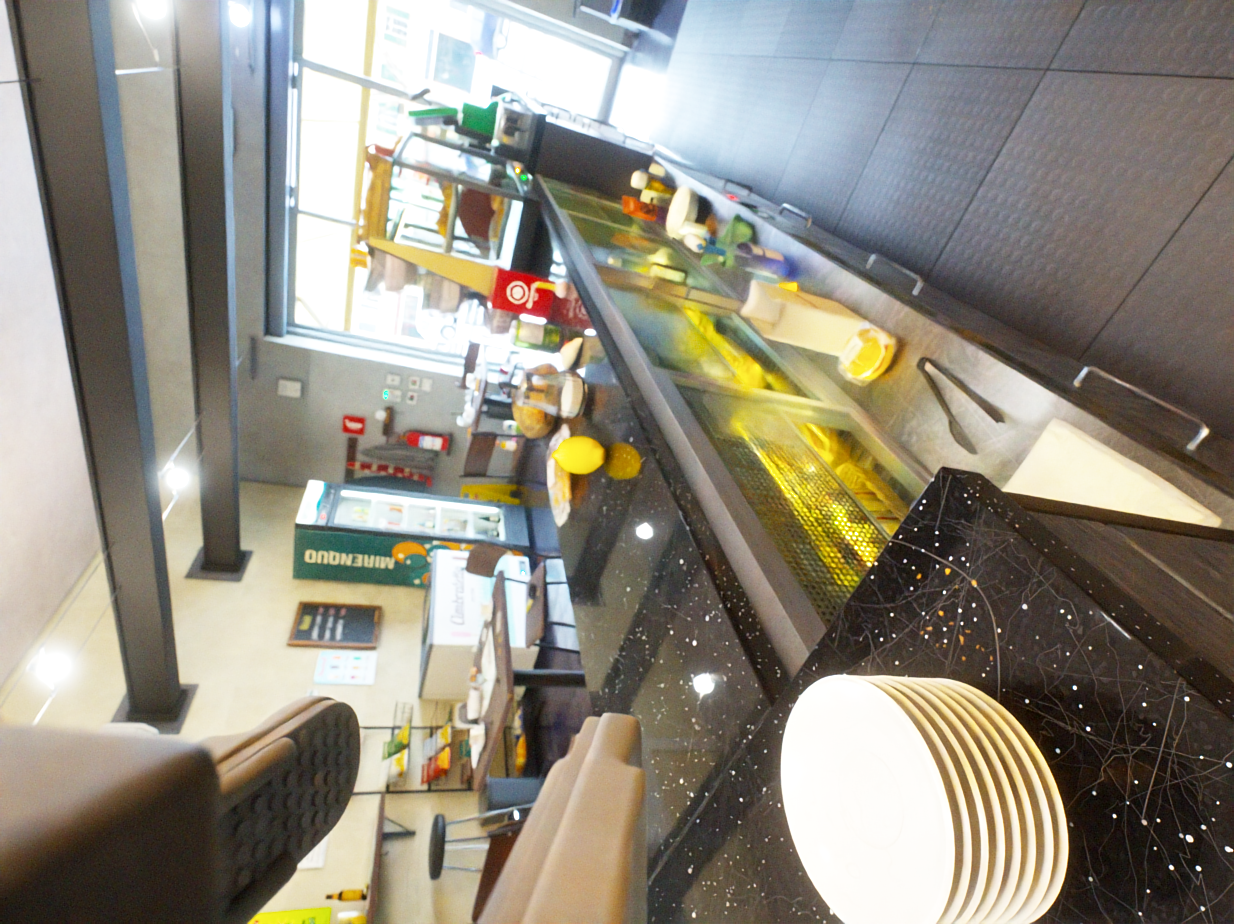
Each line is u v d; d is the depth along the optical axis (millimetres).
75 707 3923
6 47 3144
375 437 6121
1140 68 1176
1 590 3747
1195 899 237
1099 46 1257
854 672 419
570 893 72
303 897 3458
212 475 4611
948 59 1639
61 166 2260
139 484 3041
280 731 117
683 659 652
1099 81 1247
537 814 90
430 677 4511
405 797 4068
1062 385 885
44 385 3886
